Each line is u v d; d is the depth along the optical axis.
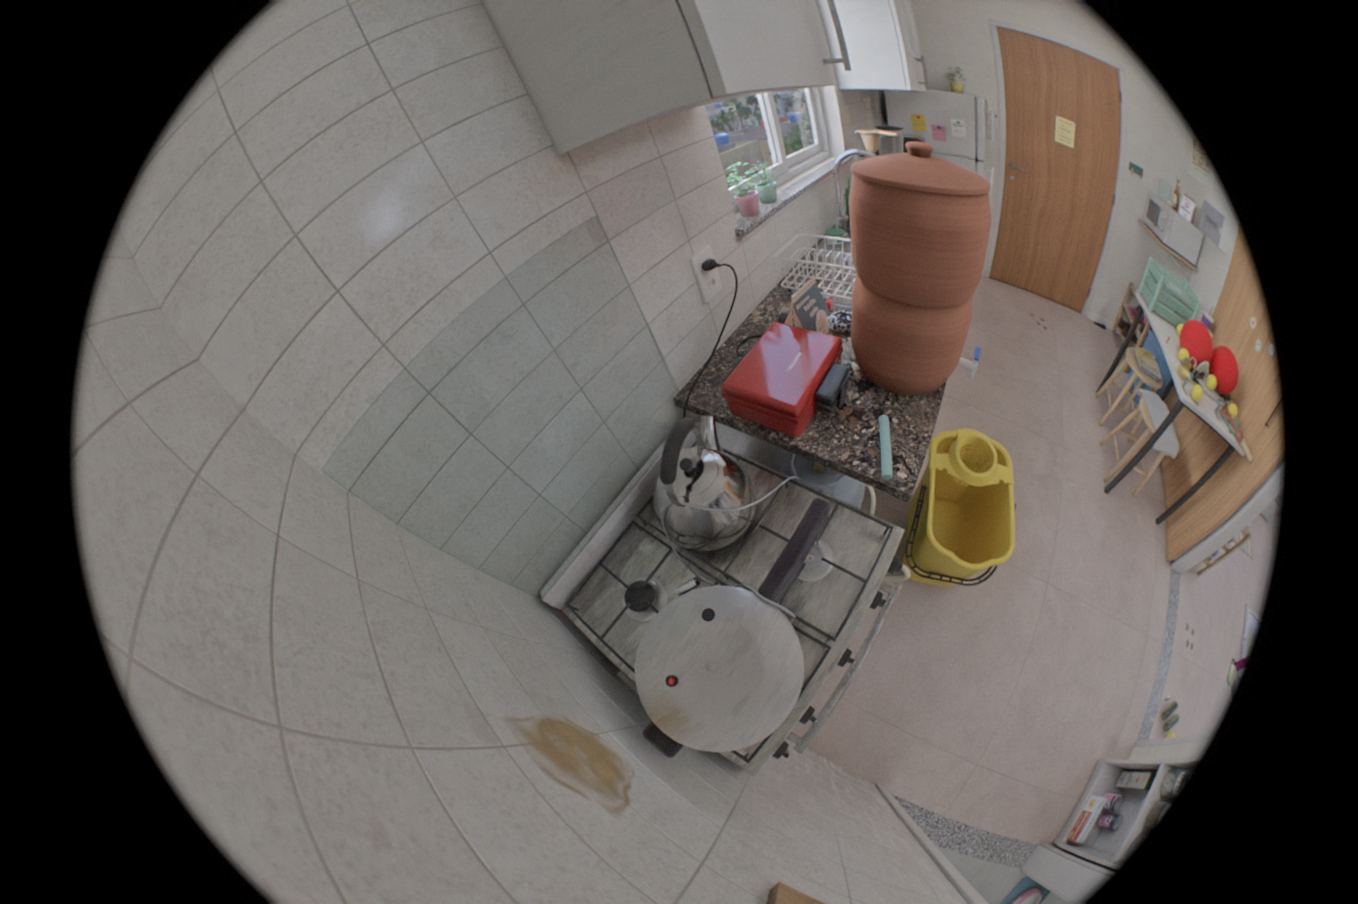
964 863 0.365
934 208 0.335
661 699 0.368
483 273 0.420
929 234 0.366
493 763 0.188
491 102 0.291
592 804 0.210
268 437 0.243
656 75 0.237
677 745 0.353
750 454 1.351
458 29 0.178
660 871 0.153
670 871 0.157
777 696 0.335
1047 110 0.621
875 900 0.137
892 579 0.825
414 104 0.219
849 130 1.055
